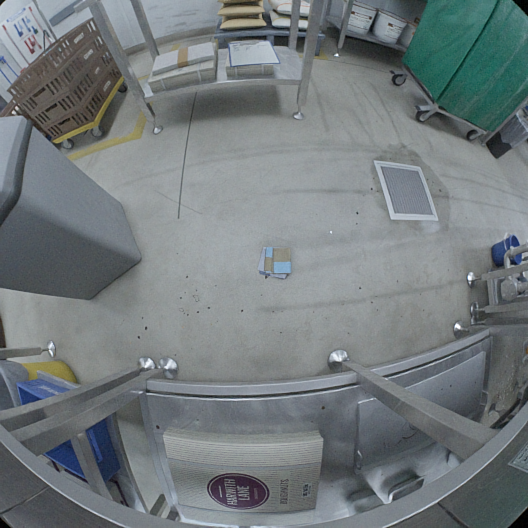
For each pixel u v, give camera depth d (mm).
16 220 269
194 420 491
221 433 482
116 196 901
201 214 868
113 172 935
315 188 888
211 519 353
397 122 1000
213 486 395
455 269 803
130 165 939
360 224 852
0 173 190
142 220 868
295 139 949
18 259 337
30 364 511
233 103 1016
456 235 840
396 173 918
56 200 382
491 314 741
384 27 809
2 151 196
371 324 764
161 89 739
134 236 853
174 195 890
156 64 679
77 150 998
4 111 508
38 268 422
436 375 497
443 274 799
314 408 497
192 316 781
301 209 867
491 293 632
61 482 74
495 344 700
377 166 917
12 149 222
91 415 279
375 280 801
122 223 784
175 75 683
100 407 314
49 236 384
